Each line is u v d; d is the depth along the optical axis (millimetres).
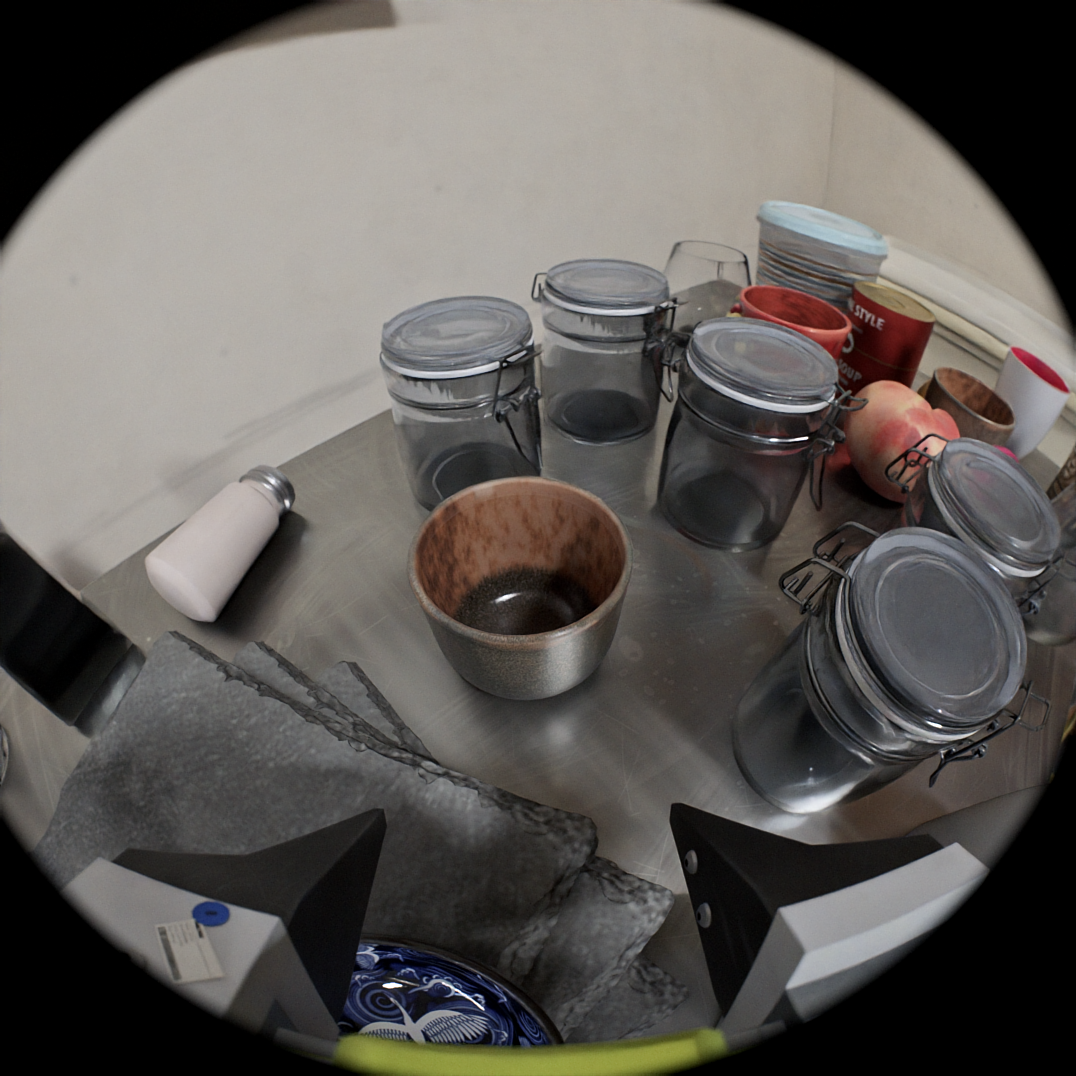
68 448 312
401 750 181
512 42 313
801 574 278
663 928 158
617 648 256
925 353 630
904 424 263
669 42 387
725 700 231
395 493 343
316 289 394
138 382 331
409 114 326
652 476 340
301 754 174
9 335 223
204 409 390
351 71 266
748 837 82
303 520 331
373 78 281
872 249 332
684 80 444
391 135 333
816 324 353
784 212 364
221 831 149
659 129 487
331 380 463
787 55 485
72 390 290
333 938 66
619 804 201
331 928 67
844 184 776
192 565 246
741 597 271
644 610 271
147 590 295
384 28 246
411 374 244
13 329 223
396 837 154
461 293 495
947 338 572
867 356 348
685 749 216
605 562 228
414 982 108
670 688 239
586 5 305
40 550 330
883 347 331
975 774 173
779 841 77
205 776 164
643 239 604
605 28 339
